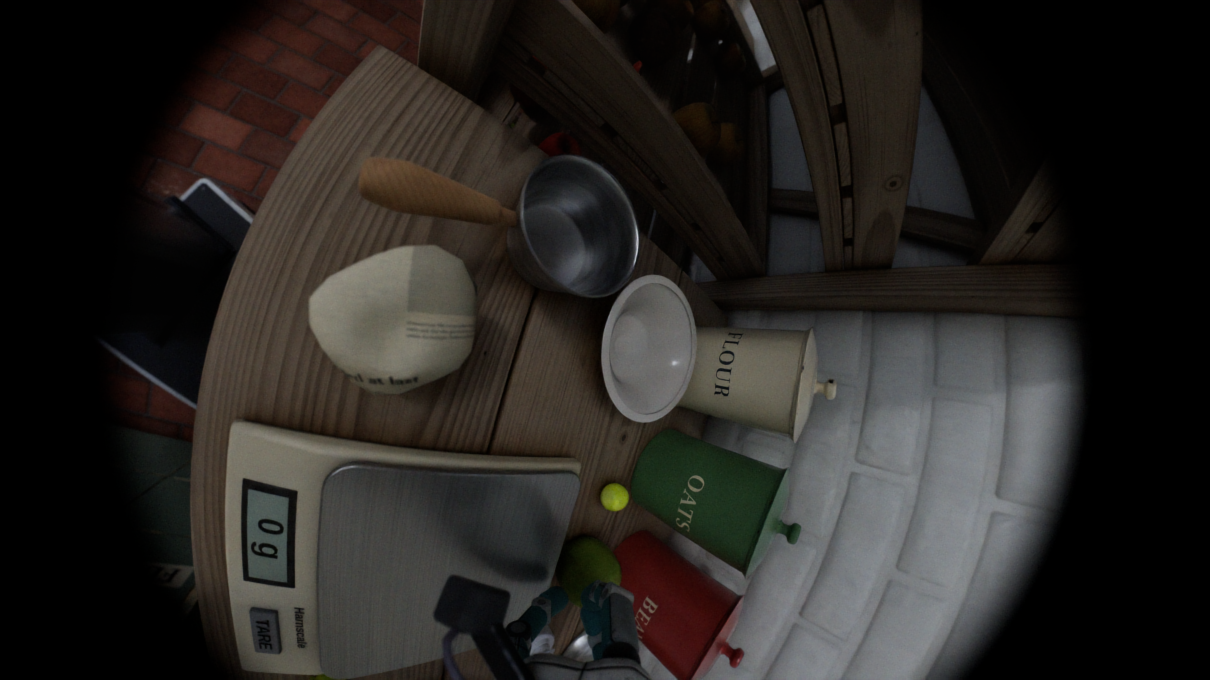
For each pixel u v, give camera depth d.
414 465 0.120
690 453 0.253
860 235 0.196
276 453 0.078
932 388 0.180
